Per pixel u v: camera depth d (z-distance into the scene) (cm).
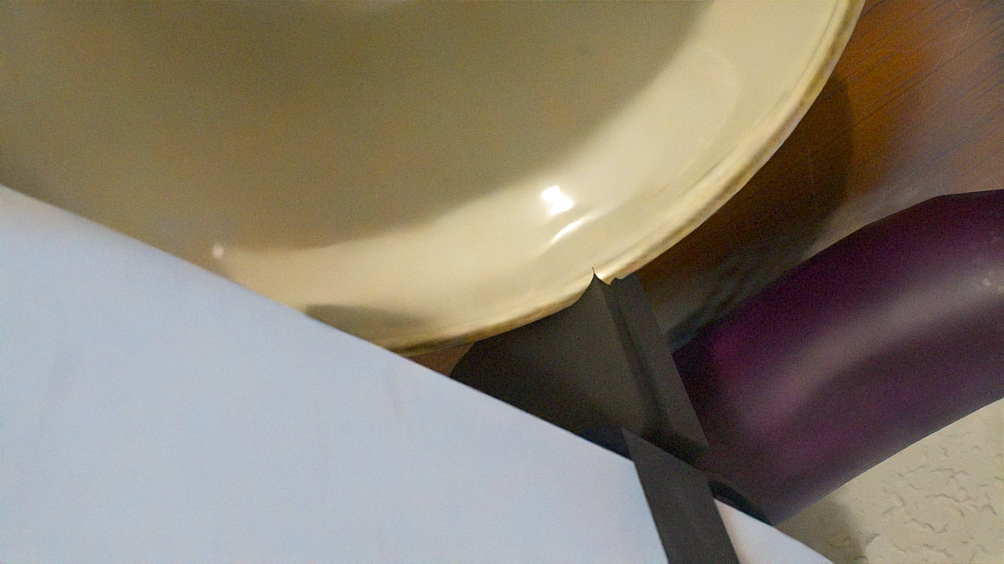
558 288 15.2
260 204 14.4
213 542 5.8
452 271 15.1
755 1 13.7
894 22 21.9
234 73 15.1
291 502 6.4
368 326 14.8
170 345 6.7
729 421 24.0
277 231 14.4
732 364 24.2
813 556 9.9
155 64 13.9
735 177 14.5
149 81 13.6
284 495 6.4
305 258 14.5
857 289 22.9
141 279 7.0
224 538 5.9
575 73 15.2
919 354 22.5
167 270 7.2
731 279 26.1
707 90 14.4
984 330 22.1
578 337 14.8
